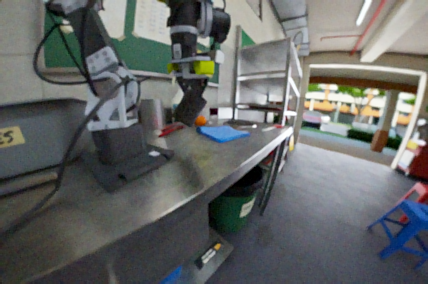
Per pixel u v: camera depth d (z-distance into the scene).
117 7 0.236
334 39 1.482
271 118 1.988
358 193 1.017
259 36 1.047
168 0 0.120
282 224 0.821
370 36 0.990
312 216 0.852
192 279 0.364
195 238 0.148
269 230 0.780
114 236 0.060
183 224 0.119
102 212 0.076
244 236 0.744
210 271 0.407
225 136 0.336
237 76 0.887
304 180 1.425
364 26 0.881
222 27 0.169
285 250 0.606
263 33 1.100
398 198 0.737
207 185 0.135
